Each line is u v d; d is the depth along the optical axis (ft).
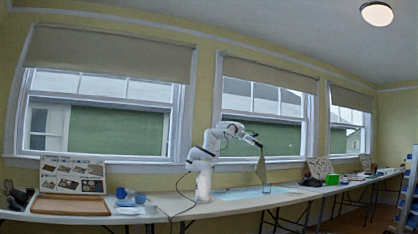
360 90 10.721
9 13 4.105
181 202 4.746
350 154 10.165
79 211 3.193
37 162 4.450
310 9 5.285
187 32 6.416
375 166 8.483
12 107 4.254
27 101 4.650
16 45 4.309
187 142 6.169
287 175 7.799
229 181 6.722
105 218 3.283
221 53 6.774
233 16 6.155
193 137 6.316
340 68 9.845
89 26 5.197
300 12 5.529
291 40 7.493
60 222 2.922
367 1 4.280
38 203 3.310
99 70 5.188
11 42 4.235
